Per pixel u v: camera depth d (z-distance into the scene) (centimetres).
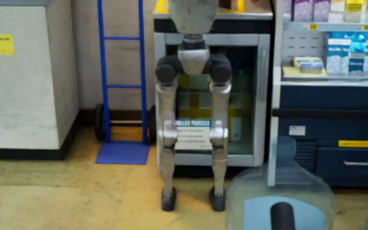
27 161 337.1
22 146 327.5
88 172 325.9
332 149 294.1
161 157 285.4
